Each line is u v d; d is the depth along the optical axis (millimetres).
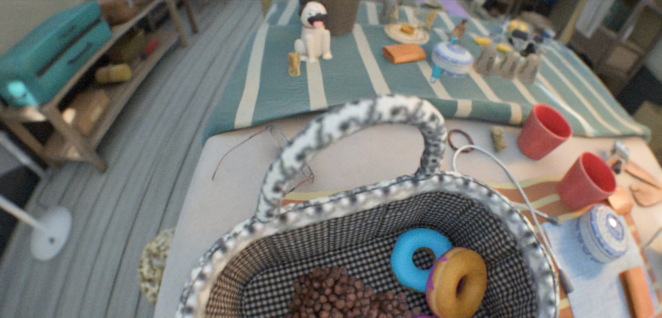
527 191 458
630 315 298
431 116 191
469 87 641
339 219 286
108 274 808
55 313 673
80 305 716
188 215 405
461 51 635
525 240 238
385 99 175
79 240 868
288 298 329
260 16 2079
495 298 296
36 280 726
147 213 977
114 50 1371
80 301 725
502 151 520
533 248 230
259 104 555
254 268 324
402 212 332
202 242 379
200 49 1740
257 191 438
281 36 742
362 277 350
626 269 352
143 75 1317
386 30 782
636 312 285
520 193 455
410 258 341
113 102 1170
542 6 2224
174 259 361
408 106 180
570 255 377
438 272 287
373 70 652
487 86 653
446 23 896
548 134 435
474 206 294
